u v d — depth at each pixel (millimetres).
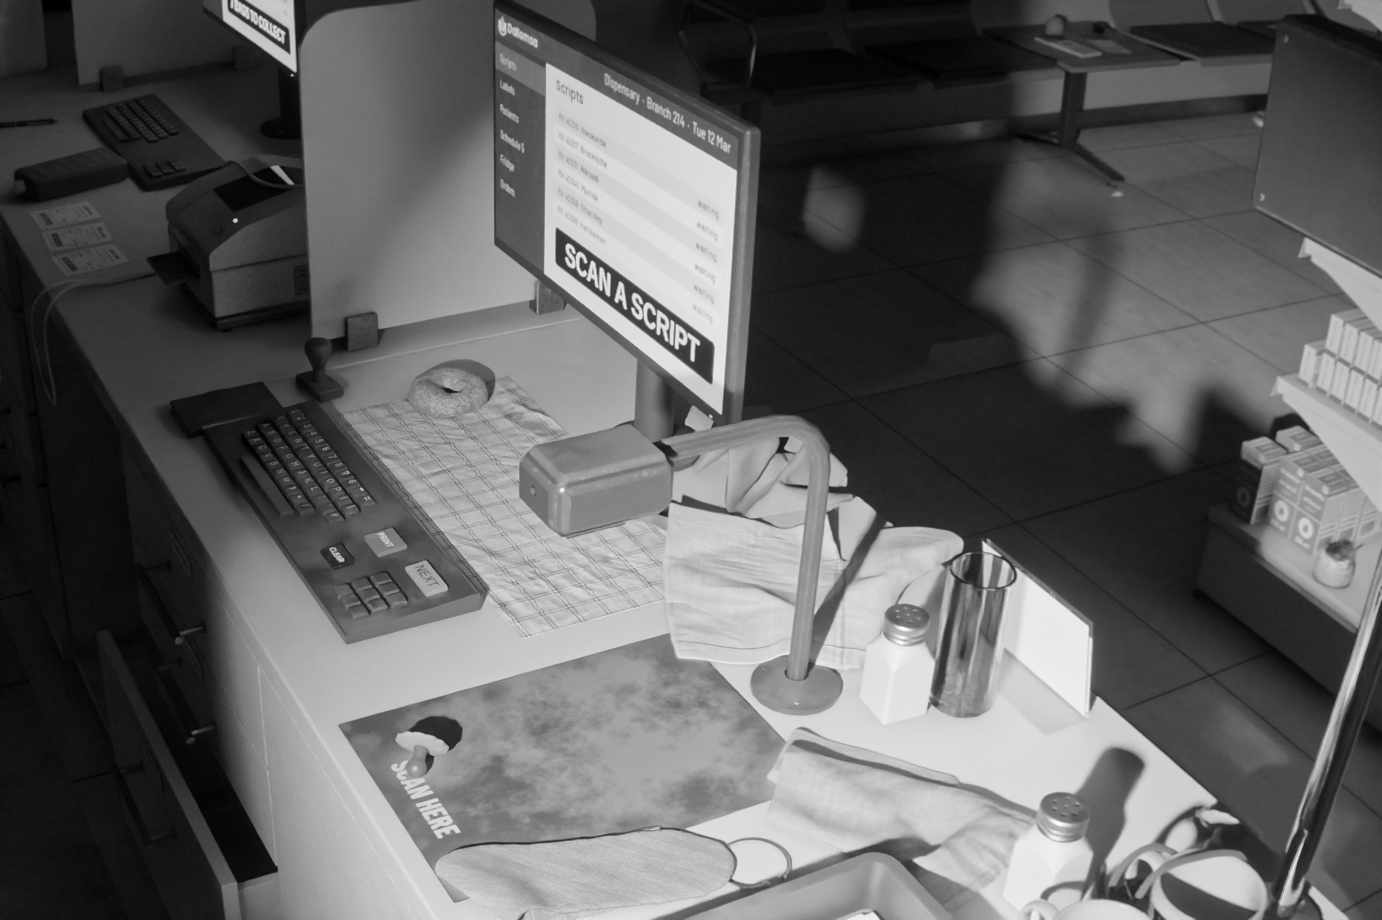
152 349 2115
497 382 2016
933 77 4737
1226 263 4720
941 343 4225
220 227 2094
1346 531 3046
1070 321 4348
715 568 1675
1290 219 1054
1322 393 2879
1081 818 1217
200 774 2269
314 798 1546
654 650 1568
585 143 1695
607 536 1733
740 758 1438
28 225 2486
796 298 4448
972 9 5279
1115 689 3021
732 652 1562
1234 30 5409
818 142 5299
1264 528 3119
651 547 1715
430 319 2168
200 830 1822
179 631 1797
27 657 3170
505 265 2125
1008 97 5521
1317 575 2956
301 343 2118
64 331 2204
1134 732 1451
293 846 1670
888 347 4204
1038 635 1490
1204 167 5439
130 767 2023
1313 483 2984
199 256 2120
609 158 1657
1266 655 3093
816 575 1447
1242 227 4975
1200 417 3903
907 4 5063
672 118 1528
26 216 2517
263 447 1859
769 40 4940
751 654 1557
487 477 1834
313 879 1626
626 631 1598
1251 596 3111
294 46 2492
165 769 1907
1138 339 4263
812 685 1501
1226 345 4244
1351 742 1132
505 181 1890
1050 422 3877
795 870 1324
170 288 2270
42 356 2667
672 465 1297
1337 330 2807
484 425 1930
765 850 1345
